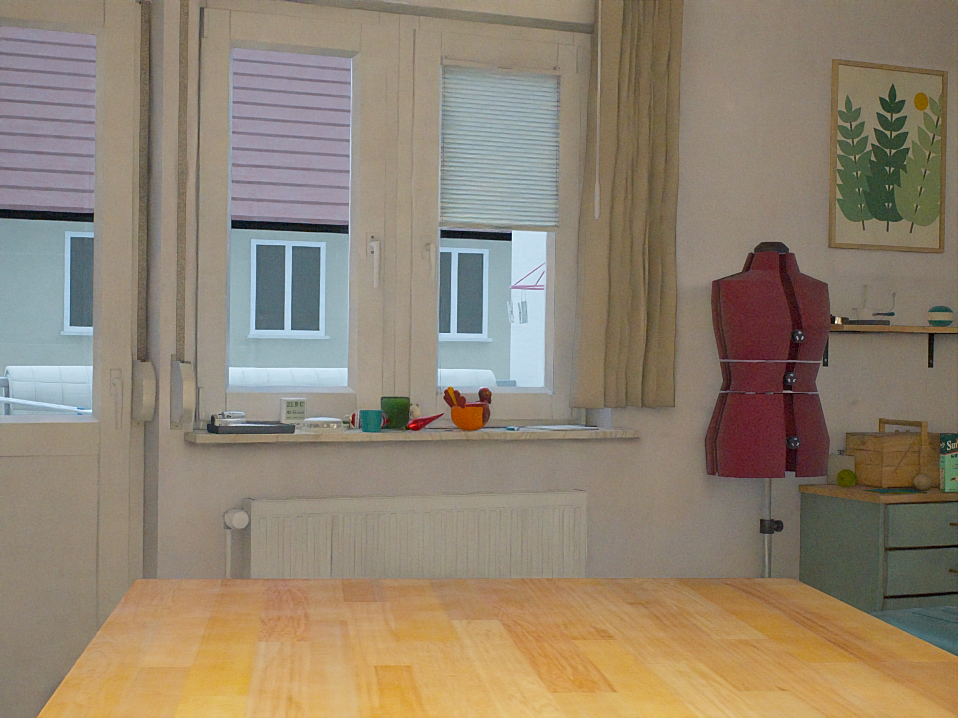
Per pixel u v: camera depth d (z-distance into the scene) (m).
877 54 5.184
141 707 1.006
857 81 5.142
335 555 4.333
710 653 1.212
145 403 4.240
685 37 4.883
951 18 5.307
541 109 4.815
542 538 4.594
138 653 1.181
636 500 4.840
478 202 4.741
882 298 5.209
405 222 4.675
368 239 4.599
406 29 4.666
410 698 1.043
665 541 4.885
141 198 4.321
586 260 4.586
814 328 4.594
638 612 1.397
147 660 1.156
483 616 1.365
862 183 5.157
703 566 4.943
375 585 1.533
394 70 4.653
